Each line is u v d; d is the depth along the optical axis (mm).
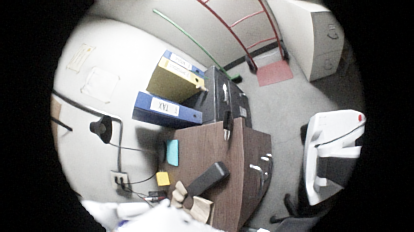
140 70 614
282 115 700
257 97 929
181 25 692
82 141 184
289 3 142
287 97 694
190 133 354
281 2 196
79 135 172
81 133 191
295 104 624
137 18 471
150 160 529
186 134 371
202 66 1263
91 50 229
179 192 303
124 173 344
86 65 224
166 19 557
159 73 450
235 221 125
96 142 276
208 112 521
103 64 357
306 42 284
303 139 502
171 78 498
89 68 255
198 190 202
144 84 629
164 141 507
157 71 434
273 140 703
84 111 235
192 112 503
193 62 1140
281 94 744
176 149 379
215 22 676
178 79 512
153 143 586
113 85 431
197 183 212
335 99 291
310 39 220
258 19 567
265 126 796
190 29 749
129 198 291
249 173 245
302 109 566
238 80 1131
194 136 333
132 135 489
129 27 505
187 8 517
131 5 288
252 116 920
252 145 303
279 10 305
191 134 348
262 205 503
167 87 575
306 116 526
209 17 624
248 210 200
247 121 816
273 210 396
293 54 632
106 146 327
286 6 192
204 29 757
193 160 303
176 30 741
